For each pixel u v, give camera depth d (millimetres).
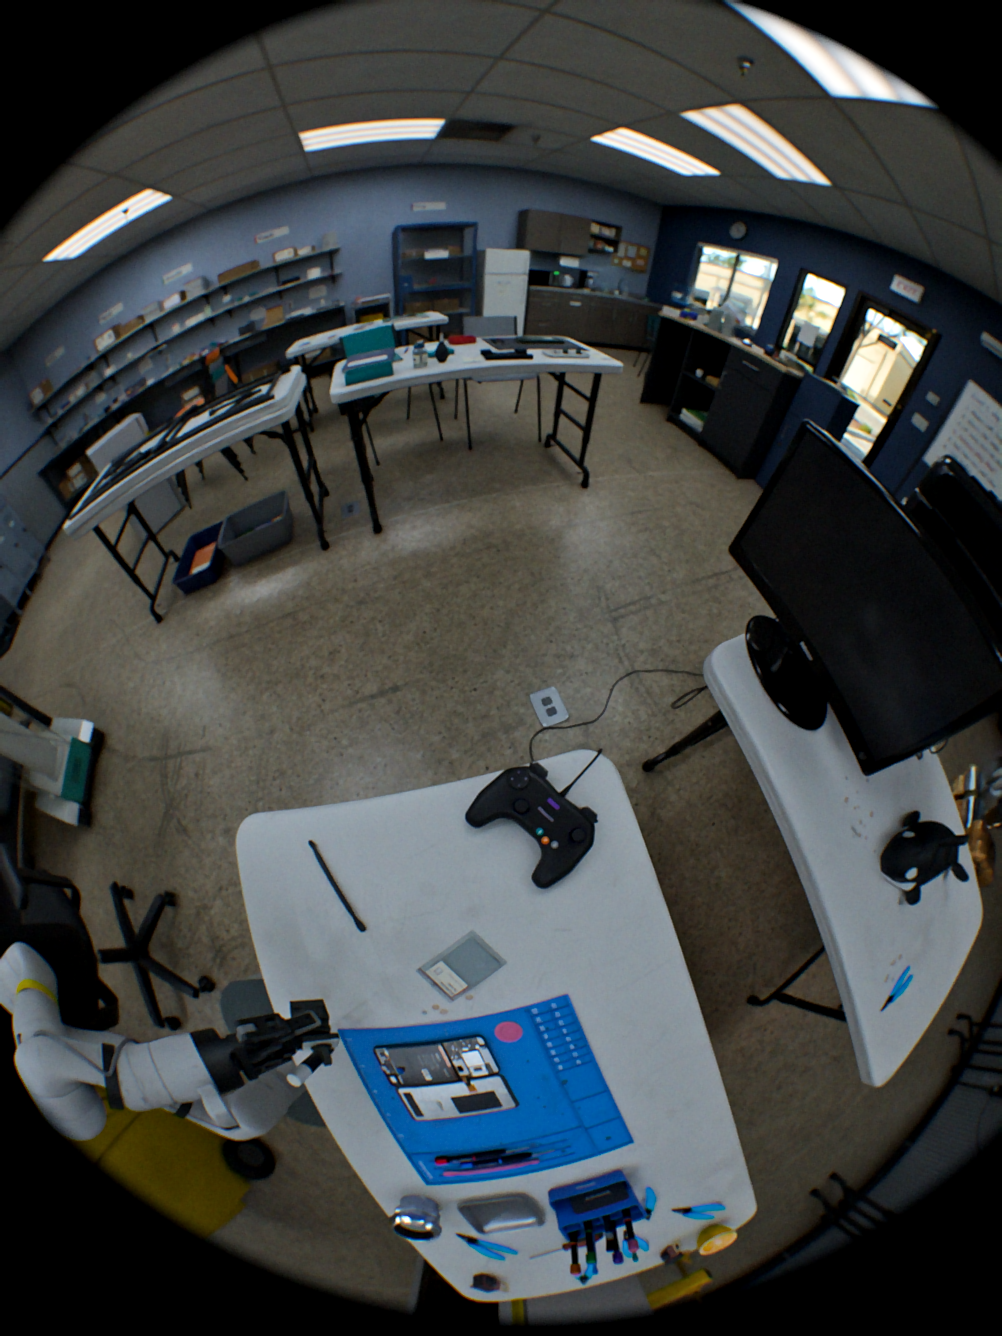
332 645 1262
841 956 316
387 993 304
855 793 481
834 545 420
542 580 1493
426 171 1426
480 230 2389
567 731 1173
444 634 1325
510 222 2367
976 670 219
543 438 2159
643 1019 302
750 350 1524
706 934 825
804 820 460
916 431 1595
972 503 223
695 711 1240
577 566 1550
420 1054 250
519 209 2207
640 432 2383
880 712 385
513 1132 180
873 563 361
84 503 599
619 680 1283
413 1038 267
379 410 2375
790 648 621
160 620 1220
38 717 629
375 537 1568
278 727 1073
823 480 400
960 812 740
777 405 1648
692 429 2377
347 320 2895
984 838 504
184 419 910
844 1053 411
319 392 2751
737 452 2067
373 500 1507
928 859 314
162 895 583
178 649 1168
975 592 260
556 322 3530
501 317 1684
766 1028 587
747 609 1525
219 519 1640
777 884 900
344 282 2419
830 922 358
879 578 357
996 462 825
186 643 1189
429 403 2439
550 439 2047
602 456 2093
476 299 3139
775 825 1017
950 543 287
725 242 2072
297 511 1665
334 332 1815
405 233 2138
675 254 2781
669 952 360
